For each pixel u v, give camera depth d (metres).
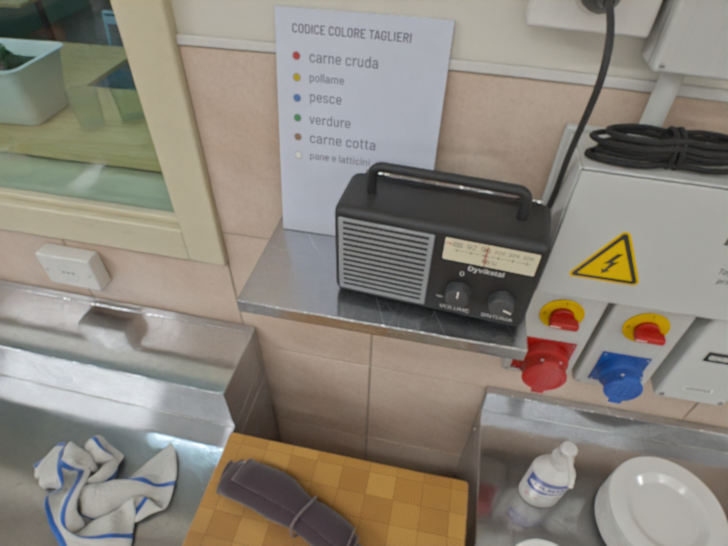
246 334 0.969
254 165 0.711
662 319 0.655
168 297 0.984
